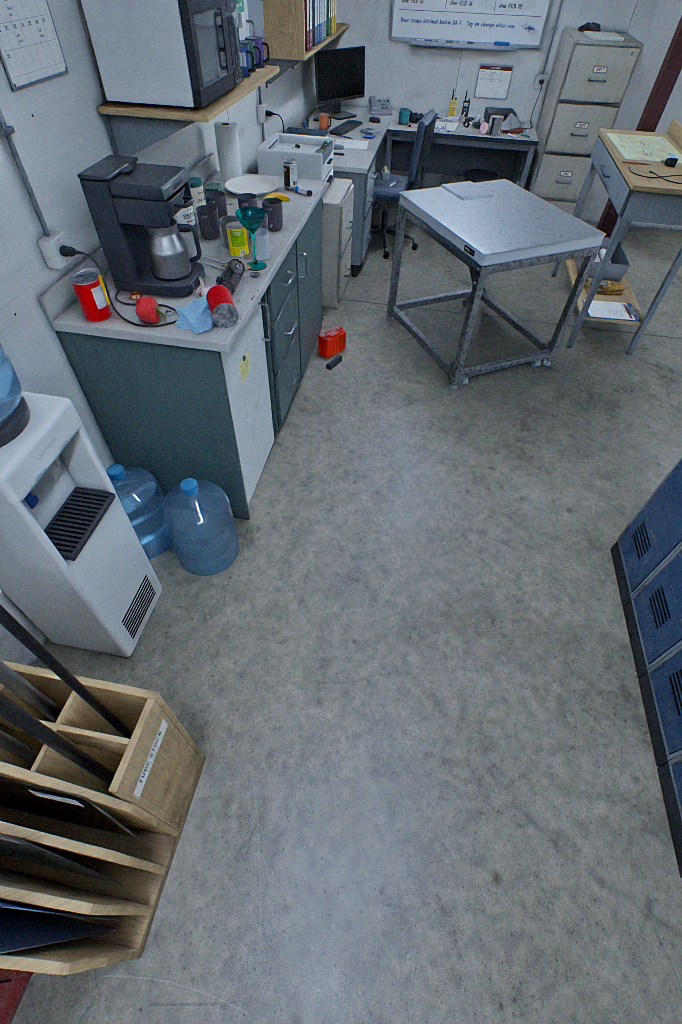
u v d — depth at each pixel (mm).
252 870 1431
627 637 1937
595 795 1579
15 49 1332
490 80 4081
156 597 1950
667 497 1810
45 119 1476
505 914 1382
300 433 2663
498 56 3969
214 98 1720
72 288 1672
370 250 4188
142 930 1310
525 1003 1268
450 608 2000
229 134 2352
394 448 2605
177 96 1638
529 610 2003
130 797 1083
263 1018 1239
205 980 1280
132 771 1072
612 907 1398
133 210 1521
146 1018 1233
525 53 3927
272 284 1984
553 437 2694
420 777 1599
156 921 1353
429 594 2039
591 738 1690
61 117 1536
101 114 1711
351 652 1868
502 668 1843
